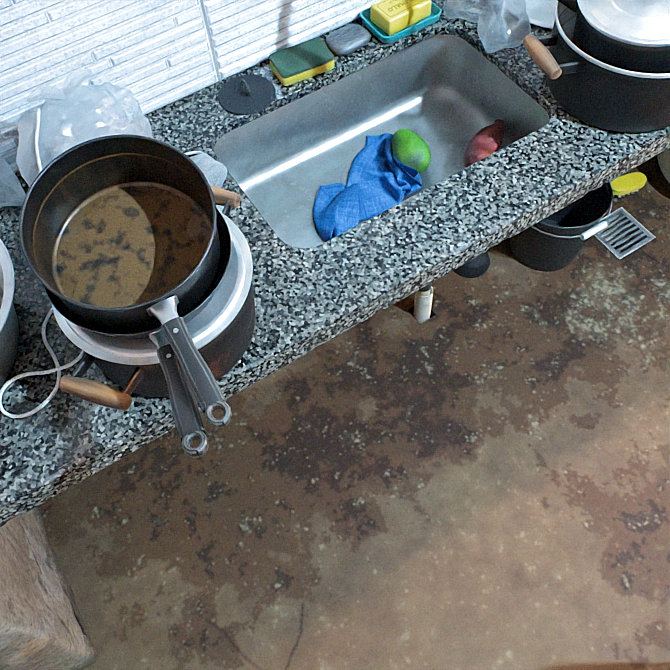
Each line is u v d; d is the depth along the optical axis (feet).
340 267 3.691
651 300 7.164
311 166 4.784
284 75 4.319
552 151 4.017
